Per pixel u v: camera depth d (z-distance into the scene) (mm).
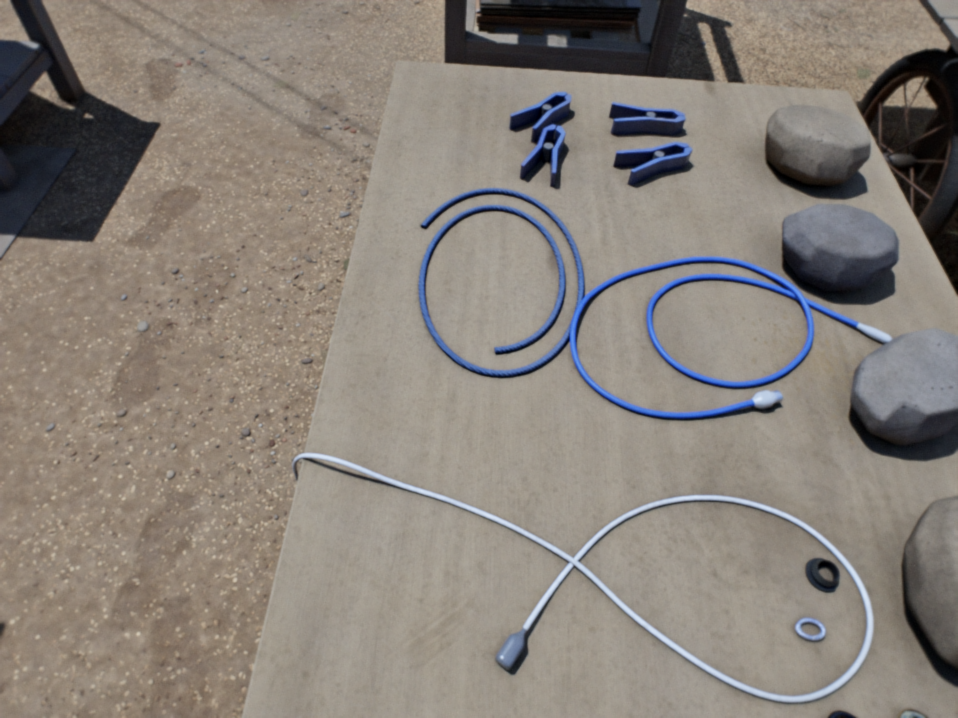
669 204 730
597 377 582
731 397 575
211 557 1272
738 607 466
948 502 464
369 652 438
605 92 863
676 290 651
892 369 531
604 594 468
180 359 1551
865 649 448
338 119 2160
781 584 477
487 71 881
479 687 428
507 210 707
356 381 569
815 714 427
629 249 683
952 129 1465
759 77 2432
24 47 1975
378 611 454
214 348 1575
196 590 1233
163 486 1356
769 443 549
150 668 1150
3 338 1566
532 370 584
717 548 492
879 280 671
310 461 521
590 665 439
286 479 1377
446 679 430
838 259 622
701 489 520
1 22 2439
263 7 2592
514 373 576
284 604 454
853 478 532
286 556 474
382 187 727
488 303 629
